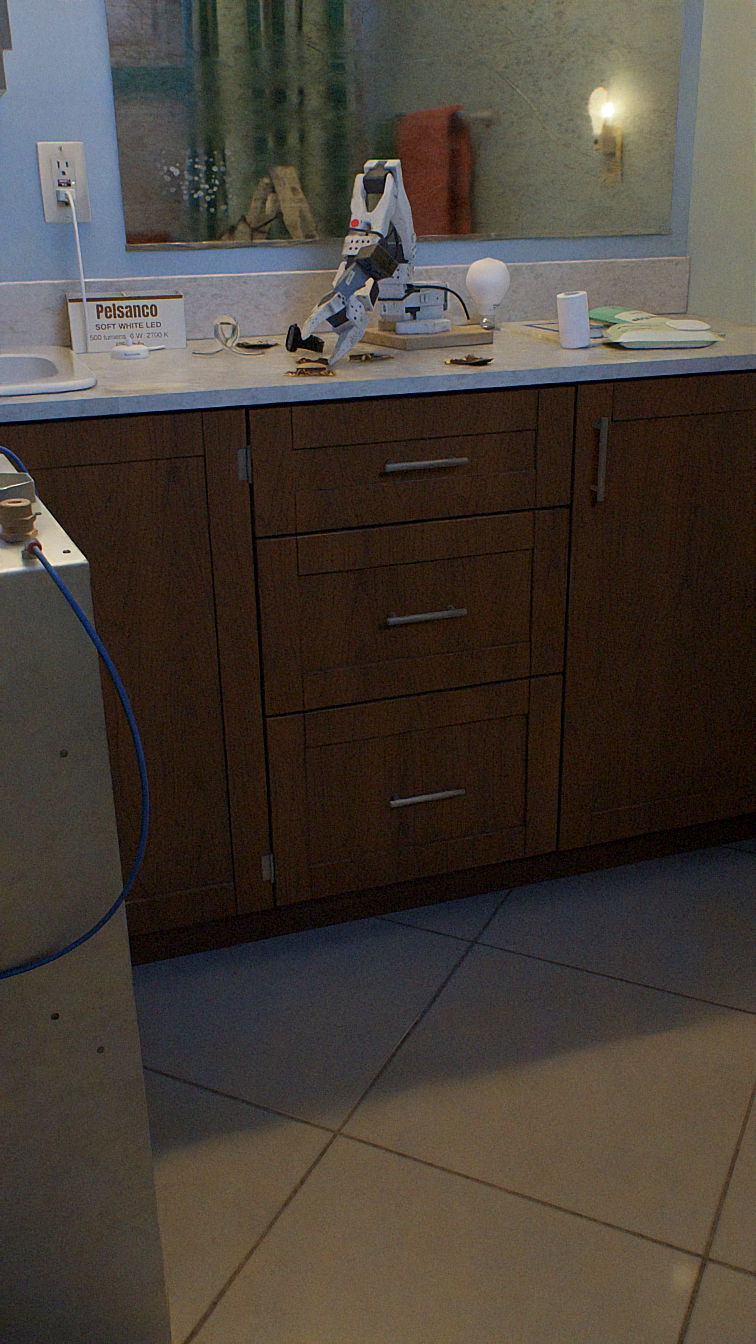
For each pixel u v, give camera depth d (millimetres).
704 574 1862
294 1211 1403
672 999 1756
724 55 2070
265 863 1771
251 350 1857
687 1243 1353
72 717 956
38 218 1876
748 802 2040
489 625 1768
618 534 1787
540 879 2052
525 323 2115
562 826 1928
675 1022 1708
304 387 1531
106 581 1560
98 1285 1153
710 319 2168
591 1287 1301
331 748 1751
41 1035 1039
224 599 1614
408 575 1698
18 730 942
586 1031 1693
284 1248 1355
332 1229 1378
